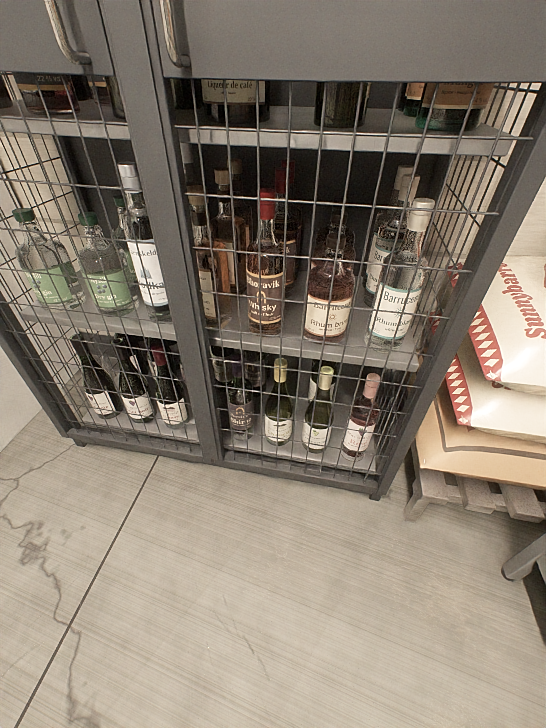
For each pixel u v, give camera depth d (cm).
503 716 65.7
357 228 87.7
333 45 35.2
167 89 40.9
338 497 97.9
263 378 109.4
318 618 76.4
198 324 63.1
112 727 63.9
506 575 81.9
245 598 79.0
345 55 35.5
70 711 65.5
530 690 68.5
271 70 37.4
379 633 74.6
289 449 98.4
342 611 77.4
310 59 36.2
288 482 101.2
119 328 76.3
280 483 100.9
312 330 69.6
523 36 32.5
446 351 56.7
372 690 67.9
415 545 88.3
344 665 70.6
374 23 33.7
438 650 72.7
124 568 83.5
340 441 100.8
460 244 88.3
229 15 35.3
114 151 86.9
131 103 41.7
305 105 73.2
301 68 36.8
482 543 89.0
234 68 37.9
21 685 68.1
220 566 84.0
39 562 84.5
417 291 60.2
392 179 79.1
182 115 56.8
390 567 84.3
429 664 71.0
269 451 97.8
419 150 40.2
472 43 33.3
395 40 34.2
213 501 96.5
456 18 32.5
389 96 69.7
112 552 86.2
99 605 77.9
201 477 102.2
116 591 79.9
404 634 74.5
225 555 85.9
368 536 89.8
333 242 59.6
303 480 97.4
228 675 69.2
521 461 72.4
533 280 68.1
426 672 70.0
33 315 78.9
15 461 105.8
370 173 79.1
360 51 35.1
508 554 87.2
